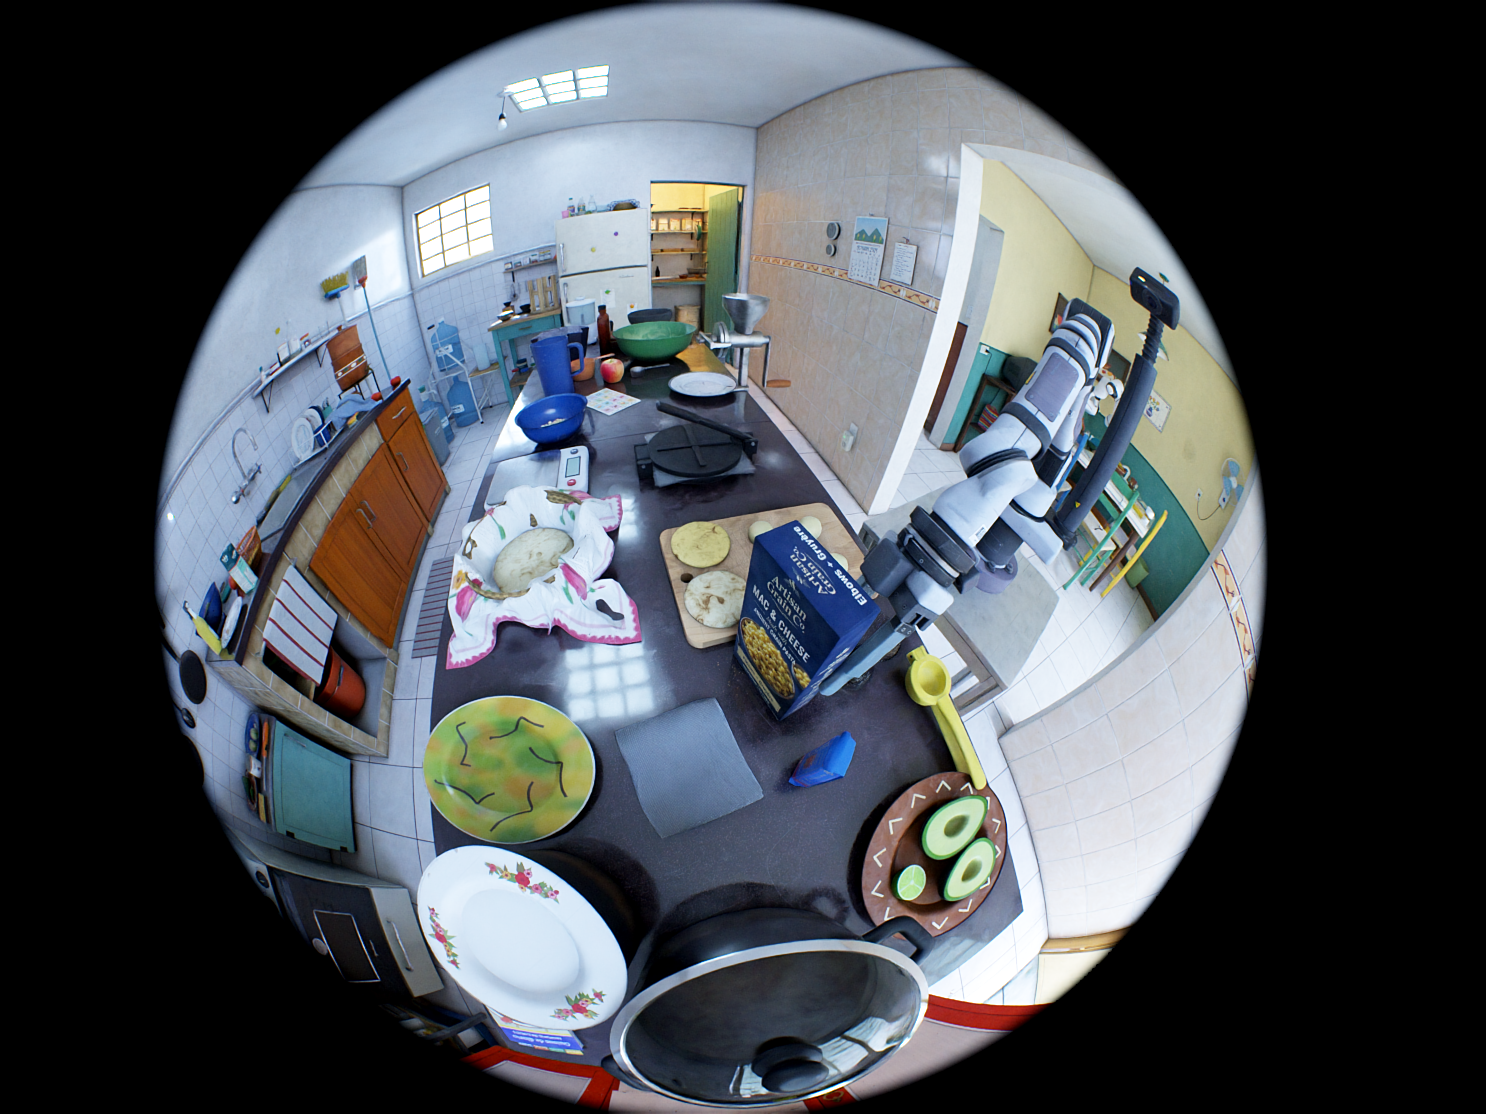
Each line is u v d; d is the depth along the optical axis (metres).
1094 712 0.577
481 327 2.263
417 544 1.505
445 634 0.419
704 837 0.288
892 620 0.260
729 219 2.304
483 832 0.245
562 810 0.280
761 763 0.343
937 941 0.162
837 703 0.388
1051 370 0.167
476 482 2.045
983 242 1.299
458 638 0.398
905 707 0.380
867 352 1.535
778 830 0.293
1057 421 0.172
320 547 0.737
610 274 1.840
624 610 0.465
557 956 0.123
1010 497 0.201
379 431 1.155
